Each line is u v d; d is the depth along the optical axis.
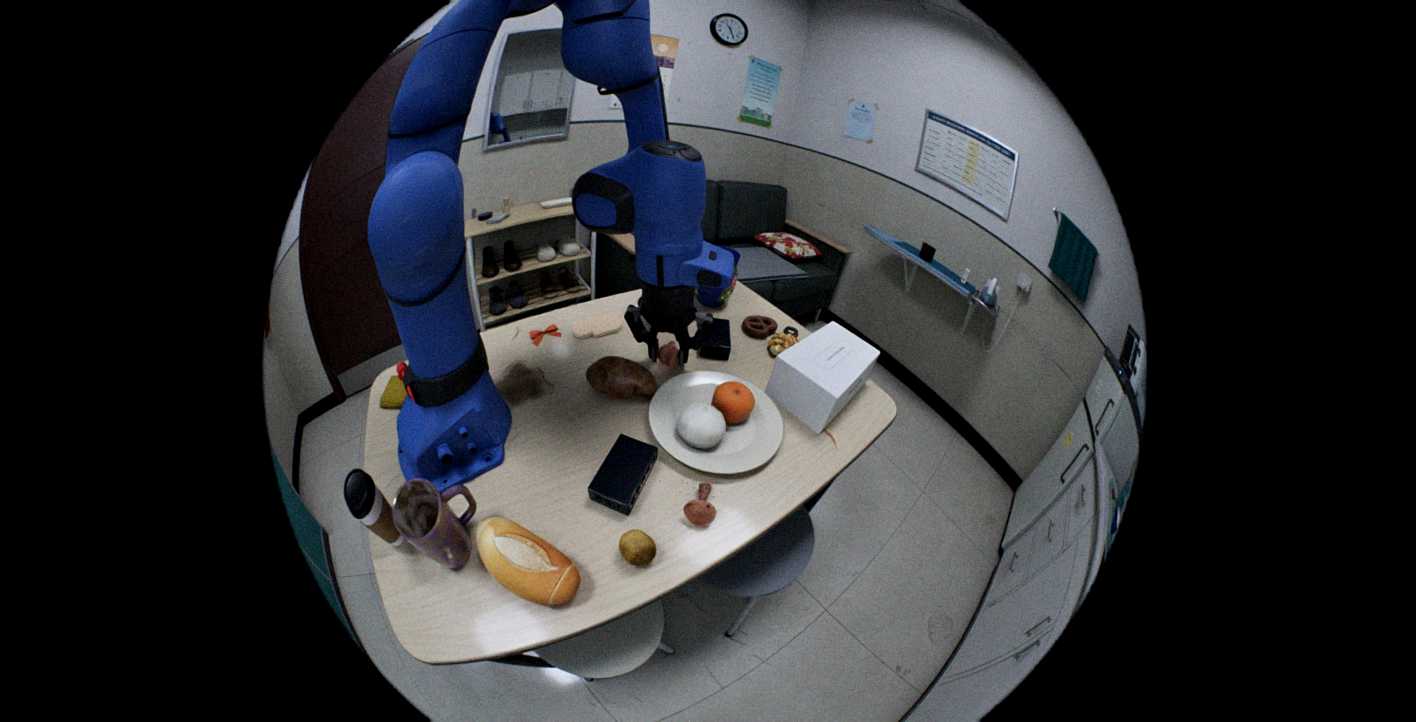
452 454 0.320
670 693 0.615
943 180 1.290
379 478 0.285
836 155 1.817
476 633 0.198
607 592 0.293
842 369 0.527
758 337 0.703
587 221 0.388
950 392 1.688
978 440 1.539
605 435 0.460
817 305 2.163
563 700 0.506
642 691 0.606
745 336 0.698
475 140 0.976
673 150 0.318
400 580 0.194
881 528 1.159
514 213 1.249
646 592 0.302
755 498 0.418
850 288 2.131
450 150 0.213
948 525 1.154
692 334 0.676
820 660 0.725
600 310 0.697
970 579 0.898
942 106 1.032
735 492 0.422
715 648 0.766
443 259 0.216
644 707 0.556
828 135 1.788
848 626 0.825
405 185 0.129
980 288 1.353
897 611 0.849
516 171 1.235
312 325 0.640
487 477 0.363
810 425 0.525
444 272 0.234
